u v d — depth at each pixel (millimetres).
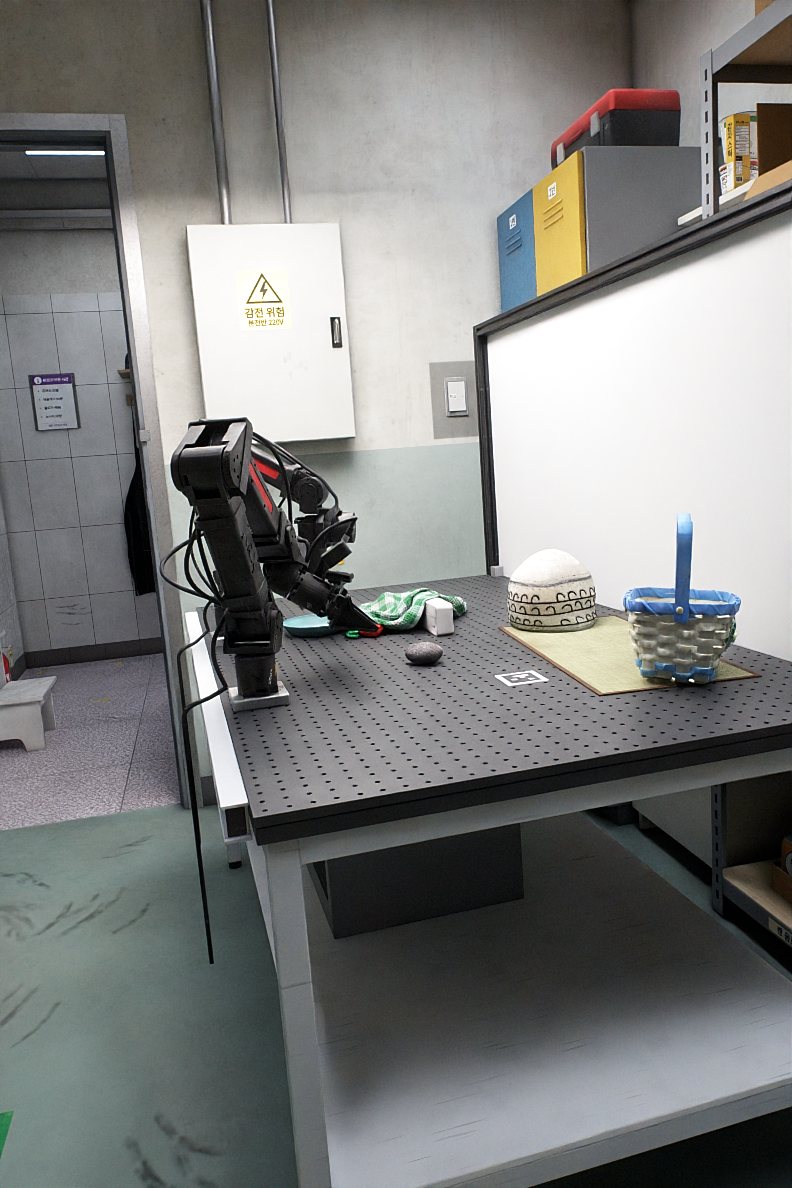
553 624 1611
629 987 1333
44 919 2123
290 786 953
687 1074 1143
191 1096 1486
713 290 1386
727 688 1195
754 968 1357
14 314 4715
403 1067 1196
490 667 1405
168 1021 1694
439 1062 1200
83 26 2380
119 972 1873
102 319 4818
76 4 2369
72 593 4985
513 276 2600
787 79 1706
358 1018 1307
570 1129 1066
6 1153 1390
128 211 2469
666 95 2247
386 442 2731
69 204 4701
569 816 1958
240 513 1189
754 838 1986
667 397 1542
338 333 2499
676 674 1209
